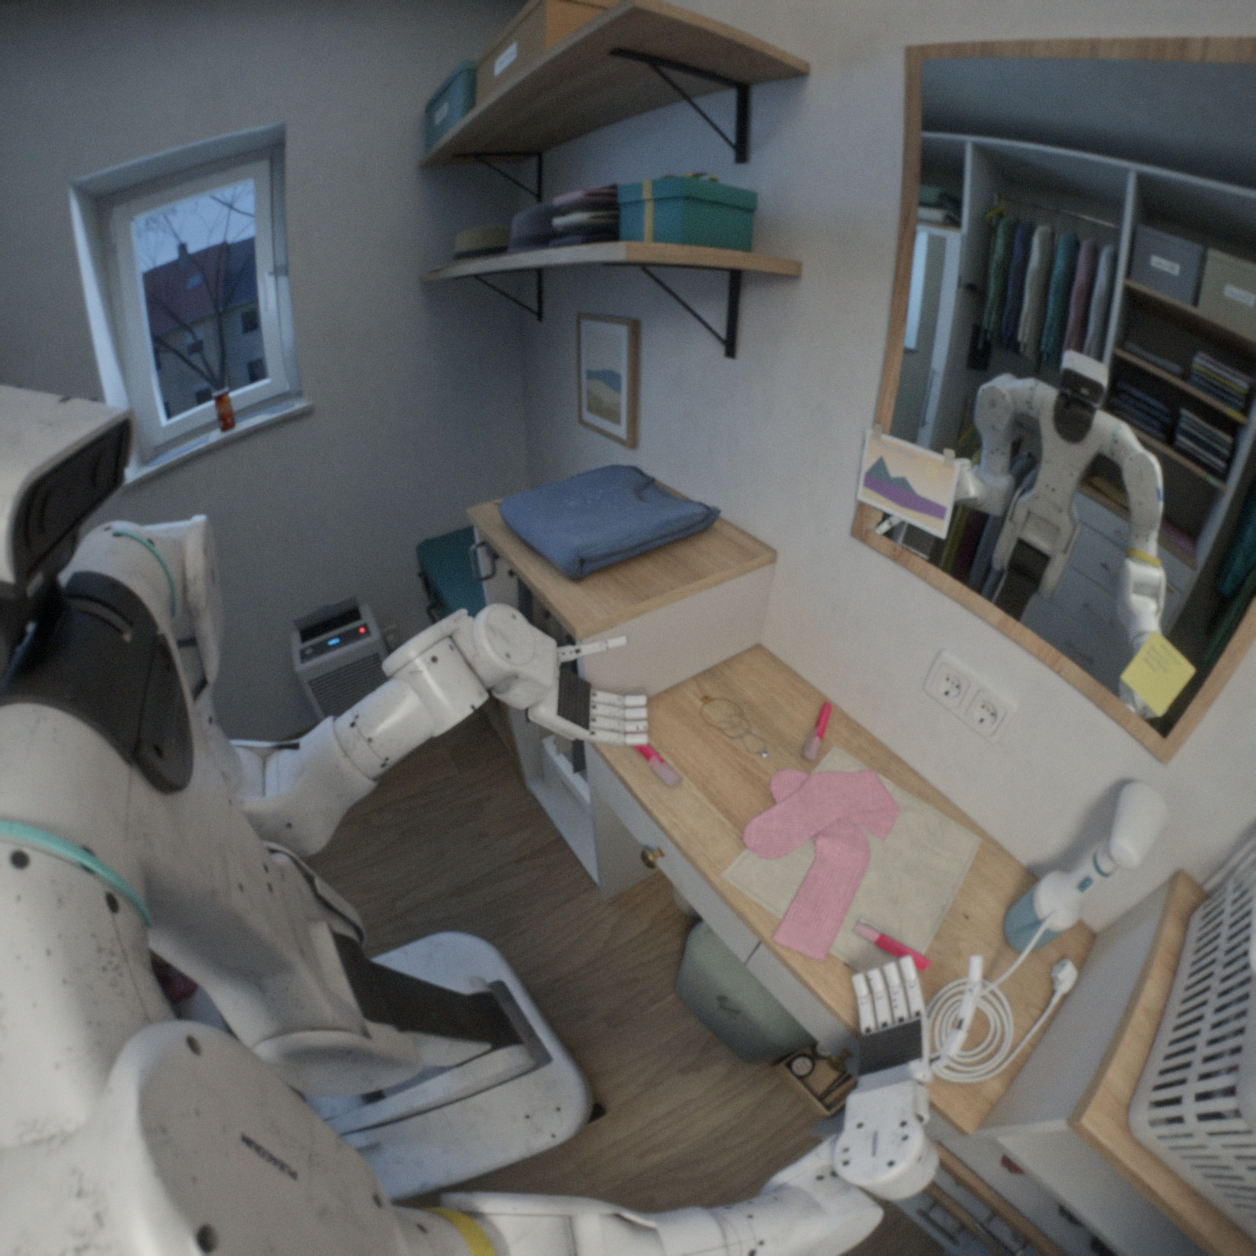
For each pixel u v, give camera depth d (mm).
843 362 656
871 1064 379
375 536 1532
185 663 341
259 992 255
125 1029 66
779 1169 740
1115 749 476
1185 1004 221
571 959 1227
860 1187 660
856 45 320
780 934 601
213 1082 75
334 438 1279
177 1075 64
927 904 617
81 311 548
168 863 150
